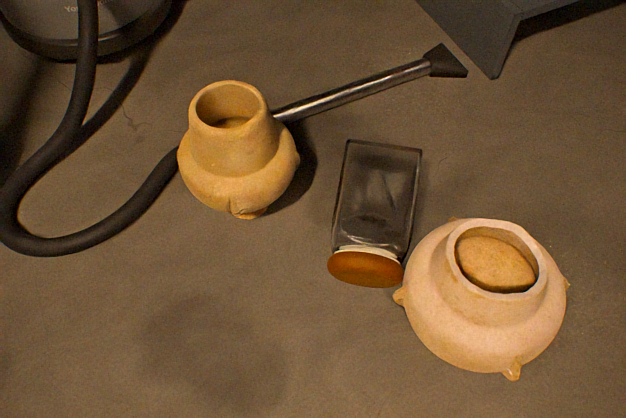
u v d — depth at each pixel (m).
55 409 0.732
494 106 1.059
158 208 0.917
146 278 0.843
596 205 0.929
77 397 0.741
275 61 1.126
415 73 1.070
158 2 1.092
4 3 0.991
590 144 1.006
